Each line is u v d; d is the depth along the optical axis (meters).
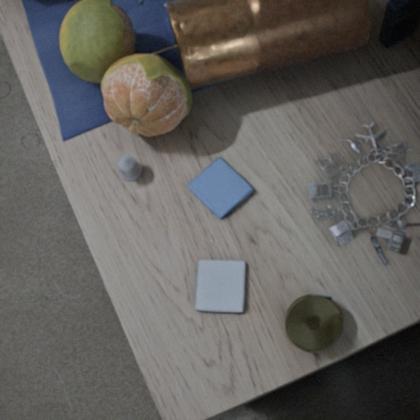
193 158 0.505
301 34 0.448
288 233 0.470
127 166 0.493
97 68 0.500
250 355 0.452
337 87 0.493
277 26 0.443
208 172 0.493
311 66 0.503
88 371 1.244
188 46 0.452
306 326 0.433
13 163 1.418
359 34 0.451
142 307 0.481
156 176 0.508
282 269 0.464
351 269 0.451
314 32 0.447
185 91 0.467
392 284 0.441
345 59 0.498
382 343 1.125
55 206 1.362
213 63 0.461
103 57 0.491
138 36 0.549
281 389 1.147
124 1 0.564
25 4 0.592
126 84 0.457
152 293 0.482
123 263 0.494
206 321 0.466
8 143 1.437
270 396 1.148
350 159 0.474
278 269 0.464
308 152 0.484
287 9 0.440
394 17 0.448
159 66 0.455
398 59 0.487
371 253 0.451
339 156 0.475
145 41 0.546
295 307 0.439
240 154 0.497
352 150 0.476
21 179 1.402
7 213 1.386
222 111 0.511
